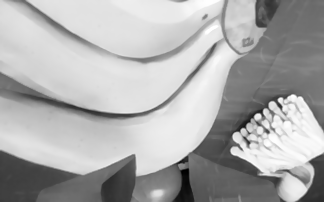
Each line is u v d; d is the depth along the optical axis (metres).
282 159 0.481
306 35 0.383
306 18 0.367
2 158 0.428
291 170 0.552
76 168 0.272
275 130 0.464
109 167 0.221
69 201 0.183
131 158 0.245
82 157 0.266
